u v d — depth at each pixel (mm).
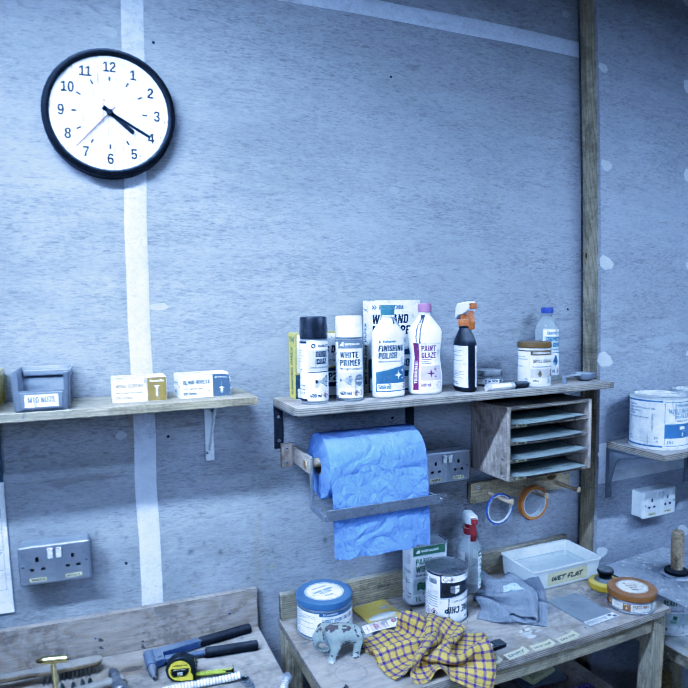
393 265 1586
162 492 1387
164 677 1258
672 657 1589
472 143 1661
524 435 1631
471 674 1256
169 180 1357
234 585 1464
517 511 1788
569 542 1811
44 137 1252
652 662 1504
